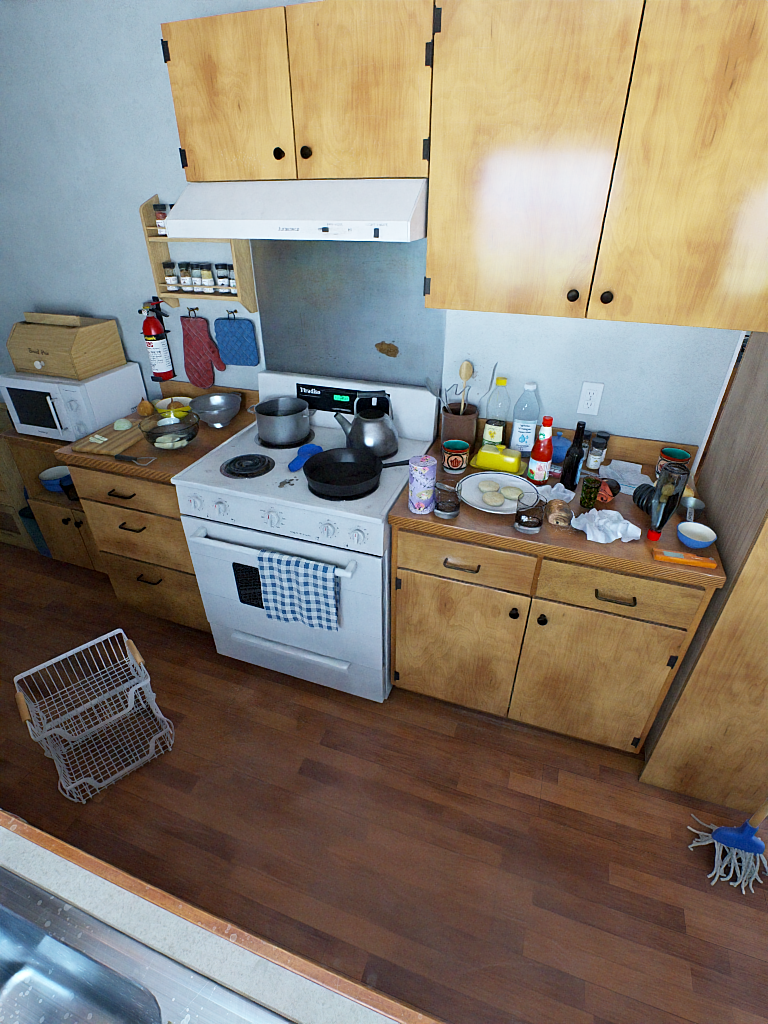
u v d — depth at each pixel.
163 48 1.353
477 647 1.694
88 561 2.594
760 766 1.529
